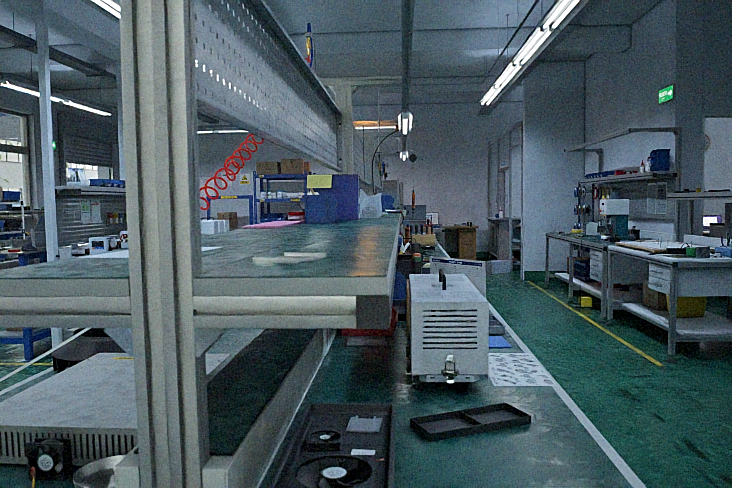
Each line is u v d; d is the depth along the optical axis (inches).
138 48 28.26
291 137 70.97
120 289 28.70
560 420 45.45
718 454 110.14
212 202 510.33
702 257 172.48
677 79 230.32
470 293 55.67
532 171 352.11
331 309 28.57
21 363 183.19
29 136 375.03
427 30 280.48
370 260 35.16
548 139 350.13
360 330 75.82
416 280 65.48
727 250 174.08
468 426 44.48
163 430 29.08
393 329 75.53
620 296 241.09
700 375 160.07
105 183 199.65
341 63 346.62
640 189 261.70
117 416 39.62
